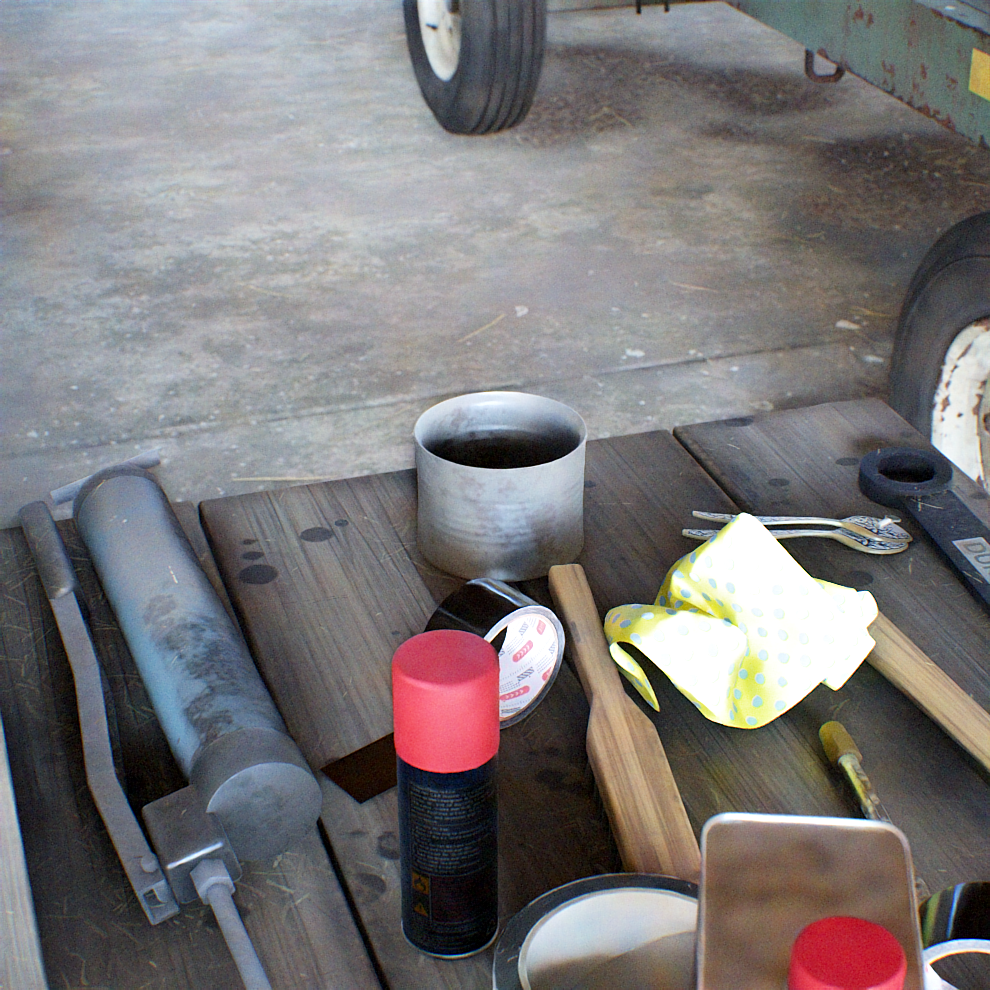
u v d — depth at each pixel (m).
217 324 3.541
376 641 1.023
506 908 0.830
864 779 0.891
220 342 3.466
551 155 4.441
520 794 0.904
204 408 3.219
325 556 1.104
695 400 3.253
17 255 3.866
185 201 4.154
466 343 3.464
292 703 0.971
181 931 0.813
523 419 1.132
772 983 0.521
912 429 1.255
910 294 2.508
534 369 3.363
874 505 1.161
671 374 3.347
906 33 2.183
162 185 4.252
